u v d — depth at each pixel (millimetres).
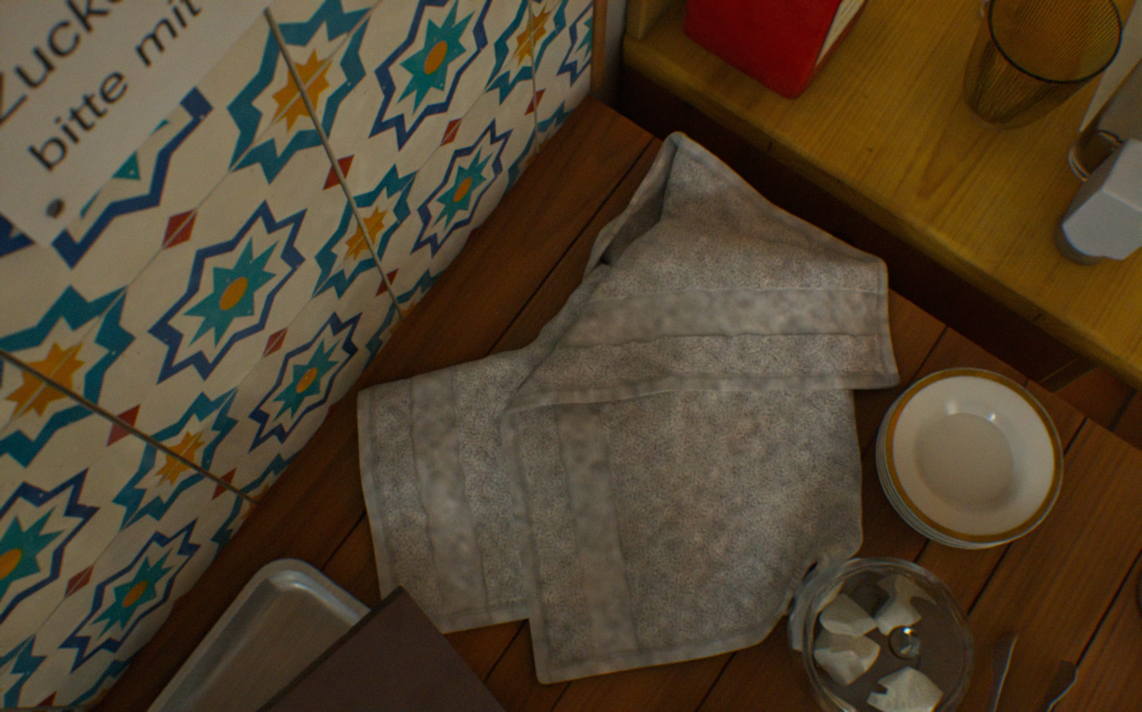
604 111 793
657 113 880
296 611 694
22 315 384
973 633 691
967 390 703
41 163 340
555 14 649
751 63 782
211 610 696
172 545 627
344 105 494
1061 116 792
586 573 695
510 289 755
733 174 754
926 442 702
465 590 695
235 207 466
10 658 535
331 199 540
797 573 660
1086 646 690
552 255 762
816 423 718
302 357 630
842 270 728
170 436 543
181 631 692
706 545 693
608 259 746
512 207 773
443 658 550
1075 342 765
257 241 500
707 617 682
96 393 459
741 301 714
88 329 424
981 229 767
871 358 731
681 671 685
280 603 696
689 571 684
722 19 760
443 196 669
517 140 724
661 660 680
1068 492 716
